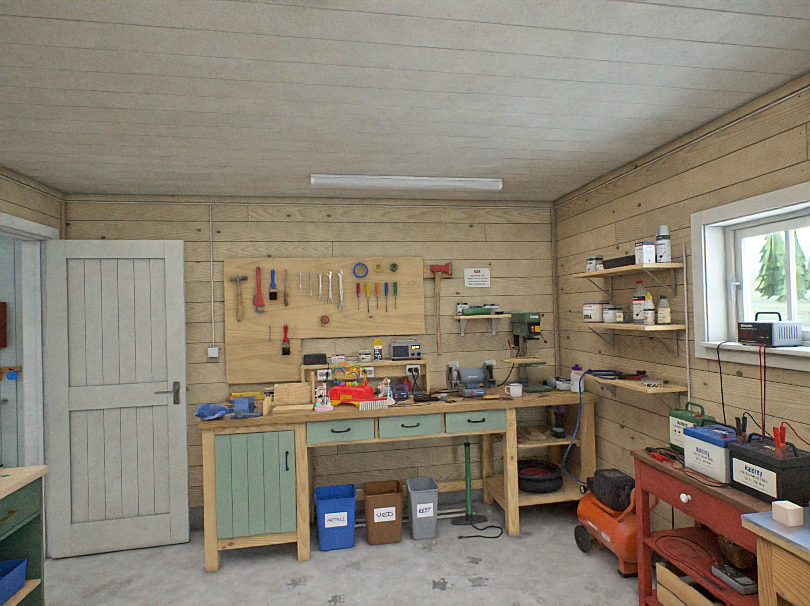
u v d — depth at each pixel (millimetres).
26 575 1984
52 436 2845
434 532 2973
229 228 3253
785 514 1328
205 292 3218
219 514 2654
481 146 2382
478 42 1448
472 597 2357
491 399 3009
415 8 1277
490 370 3163
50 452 2841
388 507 2910
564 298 3565
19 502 1866
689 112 2025
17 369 2997
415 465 3459
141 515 2953
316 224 3360
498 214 3607
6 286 3004
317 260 3328
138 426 2958
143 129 2051
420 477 3177
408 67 1586
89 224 3096
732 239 2176
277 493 2712
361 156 2486
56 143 2189
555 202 3641
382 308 3405
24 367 2863
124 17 1282
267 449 2706
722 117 2069
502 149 2436
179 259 3015
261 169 2664
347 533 2871
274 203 3310
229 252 3251
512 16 1323
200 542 3004
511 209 3627
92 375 2908
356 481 3380
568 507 3379
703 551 2012
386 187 2885
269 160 2511
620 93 1825
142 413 2964
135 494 2948
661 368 2518
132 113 1887
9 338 3002
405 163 2631
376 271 3371
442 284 3519
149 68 1549
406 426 2814
